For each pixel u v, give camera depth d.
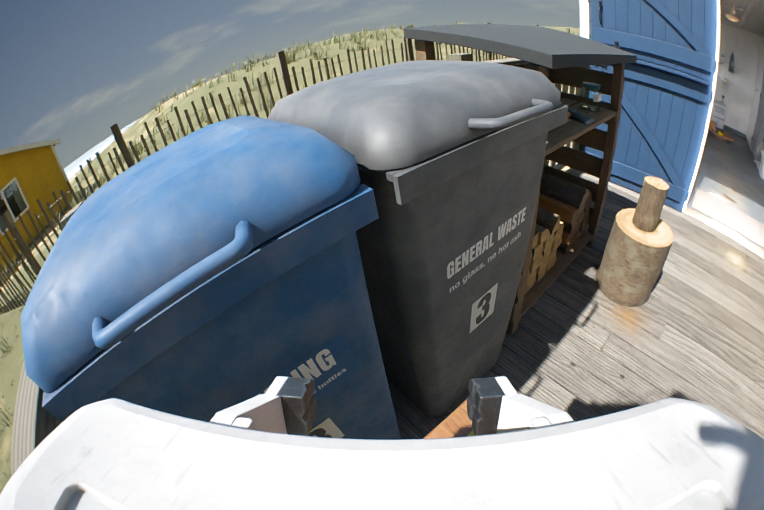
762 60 1.849
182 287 0.215
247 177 0.280
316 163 0.313
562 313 1.349
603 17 1.436
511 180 0.592
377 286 0.659
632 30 1.345
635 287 1.229
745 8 1.138
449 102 0.399
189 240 0.251
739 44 2.265
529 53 0.594
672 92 1.393
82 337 0.191
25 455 0.110
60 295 0.180
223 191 0.269
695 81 1.211
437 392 0.913
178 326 0.262
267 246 0.298
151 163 0.381
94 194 0.371
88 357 0.200
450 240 0.549
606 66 1.641
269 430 0.096
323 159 0.318
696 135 1.411
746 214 1.672
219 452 0.058
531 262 1.245
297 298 0.385
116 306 0.212
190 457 0.054
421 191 0.406
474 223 0.575
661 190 1.003
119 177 0.395
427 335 0.680
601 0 1.356
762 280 1.175
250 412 0.089
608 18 1.414
